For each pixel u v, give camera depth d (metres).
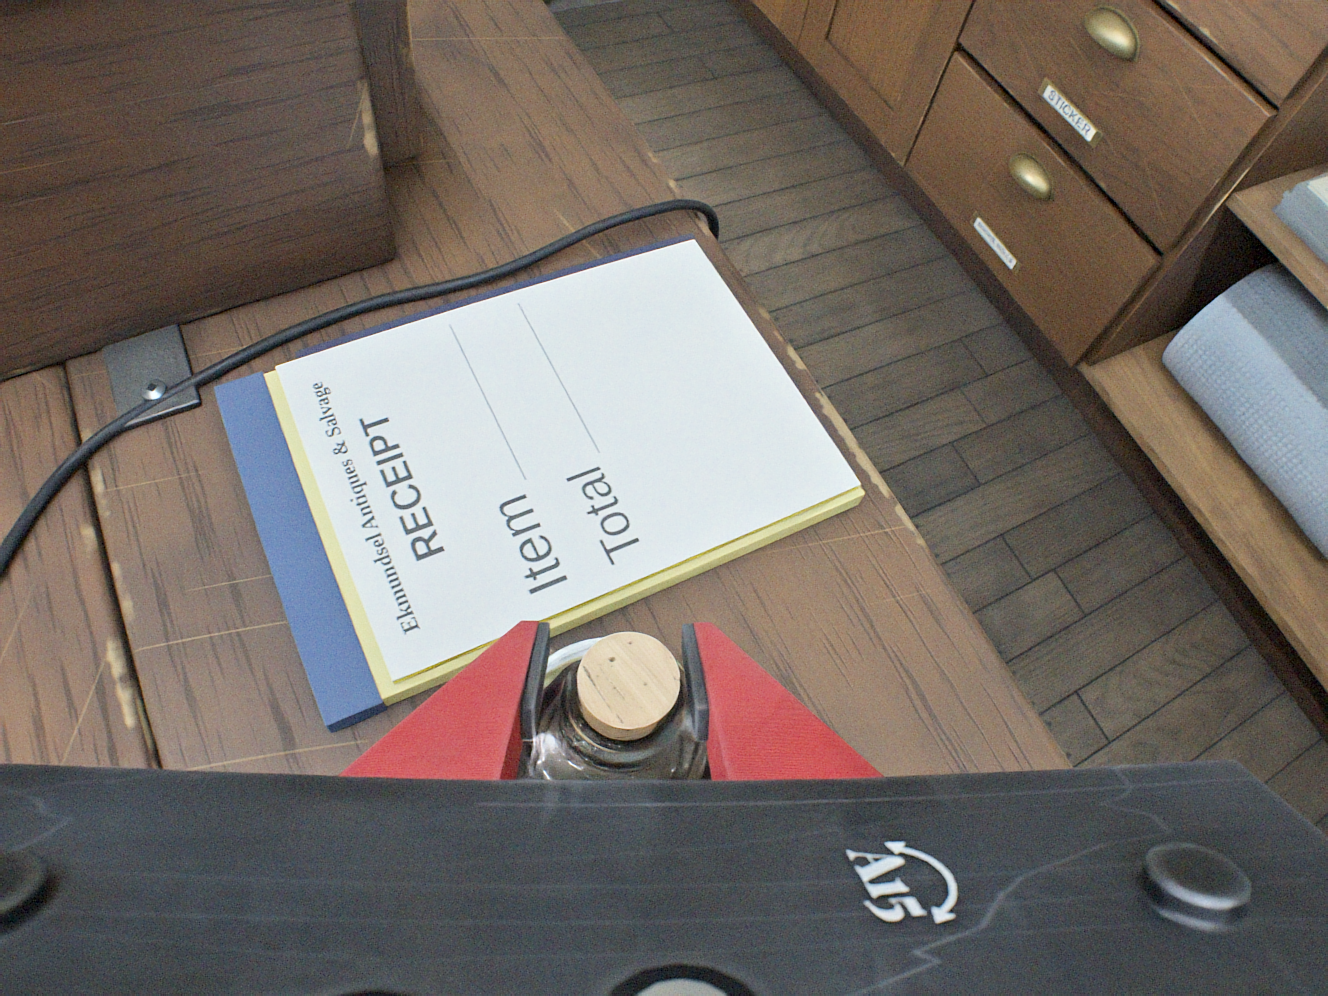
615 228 0.317
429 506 0.242
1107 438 1.462
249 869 0.050
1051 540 1.367
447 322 0.273
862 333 1.520
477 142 0.330
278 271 0.273
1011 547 1.351
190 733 0.214
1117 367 1.419
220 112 0.220
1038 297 1.425
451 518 0.242
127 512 0.240
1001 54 1.300
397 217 0.307
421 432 0.253
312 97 0.229
